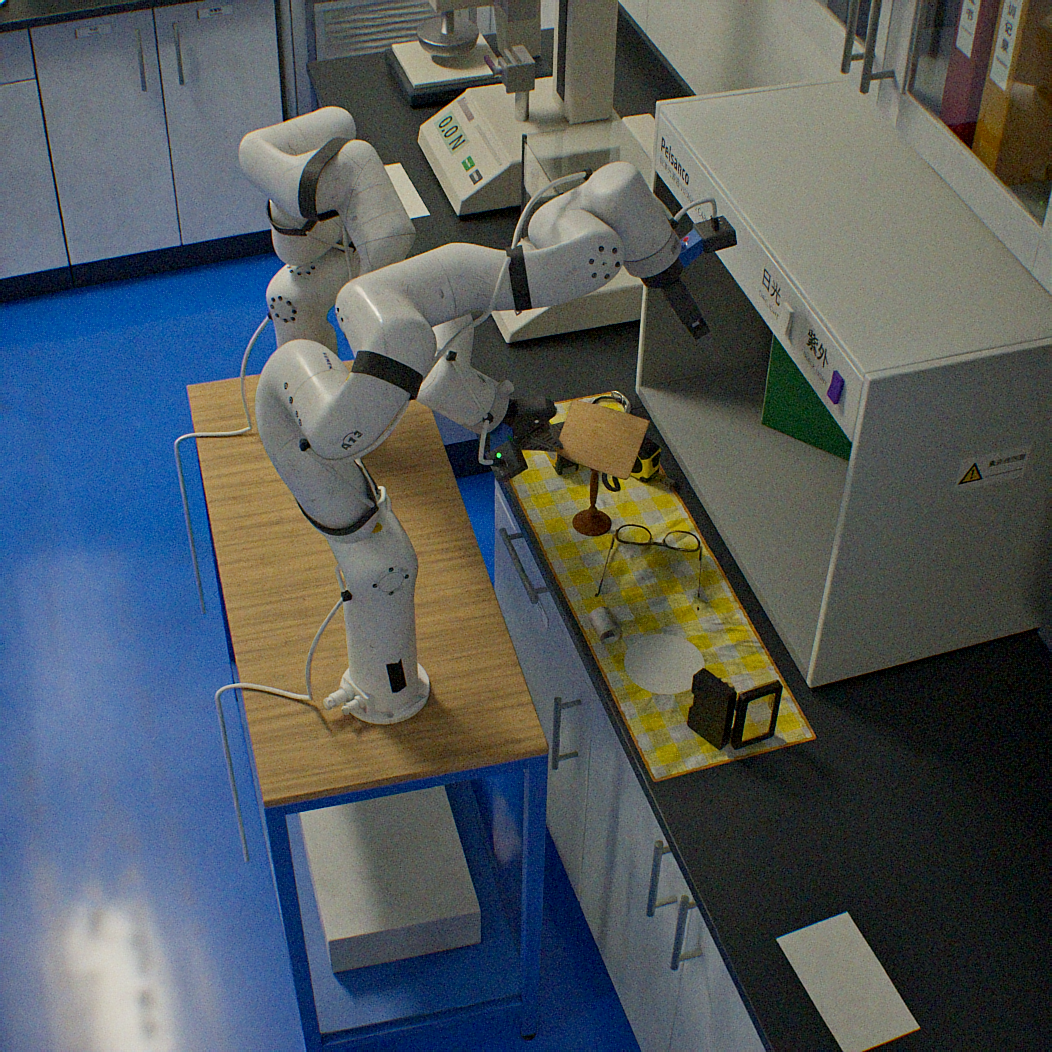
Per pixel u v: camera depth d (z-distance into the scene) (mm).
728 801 2168
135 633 3505
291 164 2221
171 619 3538
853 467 2027
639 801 2401
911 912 2044
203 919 2993
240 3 3965
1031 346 1991
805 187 2238
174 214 4297
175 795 3198
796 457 2624
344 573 2147
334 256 2590
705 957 2241
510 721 2316
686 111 2380
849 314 2026
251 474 2676
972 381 1993
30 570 3633
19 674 3410
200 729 3320
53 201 4151
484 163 3137
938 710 2288
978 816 2154
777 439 2655
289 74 4530
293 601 2473
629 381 2801
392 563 2117
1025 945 2008
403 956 2770
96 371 4151
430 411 2801
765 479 2585
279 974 2914
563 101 3188
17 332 4265
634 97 3513
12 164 4043
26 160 4049
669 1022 2490
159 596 3587
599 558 2490
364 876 2778
